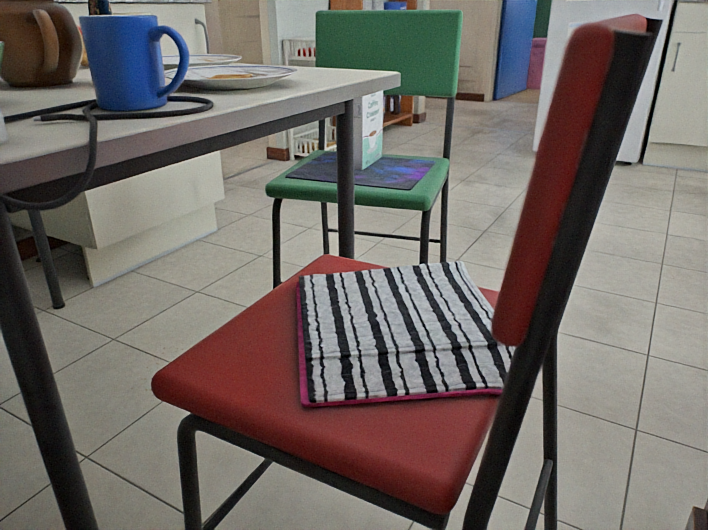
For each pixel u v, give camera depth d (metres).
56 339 1.558
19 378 0.531
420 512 0.502
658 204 2.581
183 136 0.557
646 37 0.286
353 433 0.535
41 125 0.533
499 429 0.421
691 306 1.707
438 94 1.466
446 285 0.765
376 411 0.564
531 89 6.143
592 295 1.775
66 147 0.454
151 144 0.525
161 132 0.532
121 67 0.575
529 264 0.354
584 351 1.488
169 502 1.042
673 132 3.034
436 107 5.086
